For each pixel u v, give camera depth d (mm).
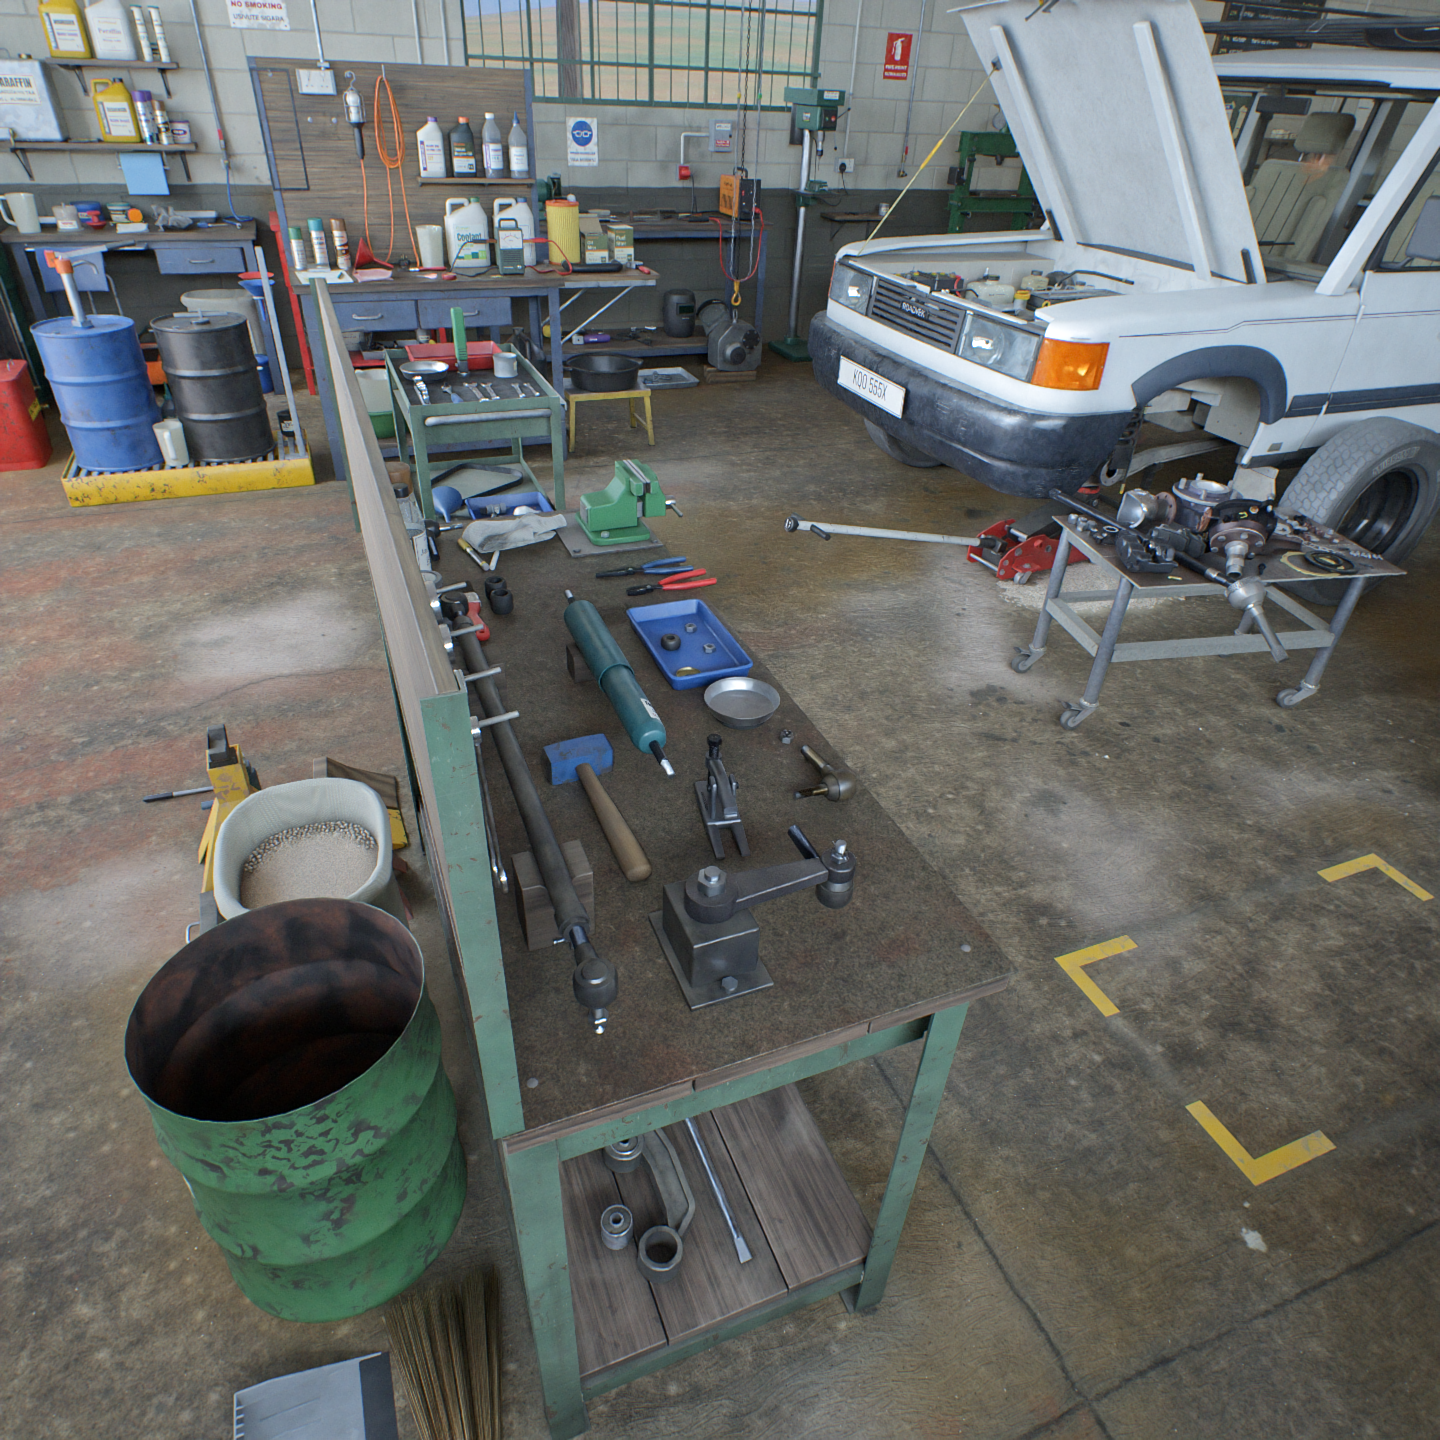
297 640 3311
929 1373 1513
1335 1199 1782
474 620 1692
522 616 1742
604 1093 940
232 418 4255
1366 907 2437
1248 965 2256
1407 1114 1939
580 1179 1588
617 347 6312
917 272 4212
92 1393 1440
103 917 2226
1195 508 3013
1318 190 4462
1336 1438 1461
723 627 1678
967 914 1165
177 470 4245
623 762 1389
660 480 4749
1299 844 2633
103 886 2308
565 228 4595
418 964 1512
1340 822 2721
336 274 4239
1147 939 2312
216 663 3165
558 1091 940
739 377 6302
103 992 2050
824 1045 1032
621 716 1365
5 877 2318
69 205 5274
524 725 1456
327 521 4161
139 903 2267
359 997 1688
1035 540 3889
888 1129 1863
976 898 2404
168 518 4116
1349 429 3563
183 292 5694
